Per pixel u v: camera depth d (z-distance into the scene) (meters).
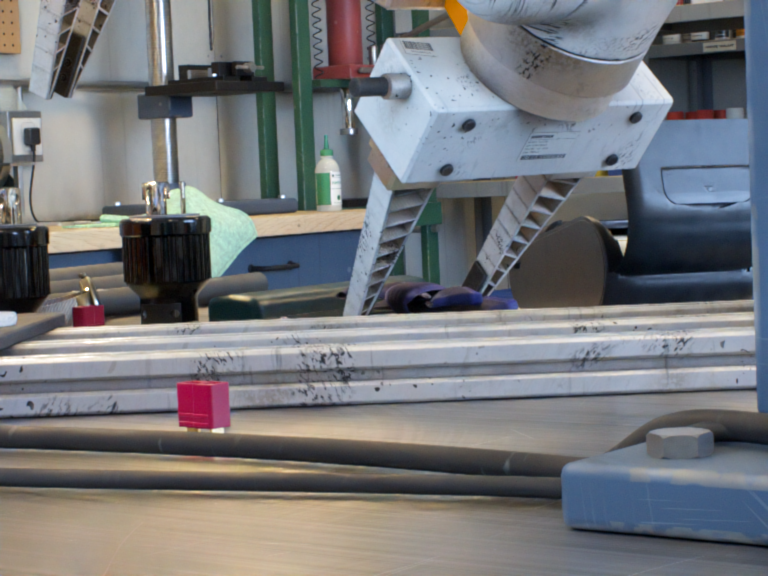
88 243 3.698
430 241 5.192
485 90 0.823
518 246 0.939
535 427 0.602
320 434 0.608
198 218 1.061
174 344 0.747
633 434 0.466
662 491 0.414
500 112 0.820
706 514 0.408
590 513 0.425
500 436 0.585
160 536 0.444
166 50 4.500
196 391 0.598
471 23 0.823
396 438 0.591
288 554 0.416
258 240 4.152
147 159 4.818
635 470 0.419
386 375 0.683
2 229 0.958
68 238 3.658
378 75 0.833
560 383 0.677
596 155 0.876
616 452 0.441
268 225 4.109
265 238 4.170
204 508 0.480
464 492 0.475
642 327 0.740
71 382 0.687
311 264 4.292
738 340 0.674
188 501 0.491
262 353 0.681
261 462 0.553
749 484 0.401
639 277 0.954
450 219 5.835
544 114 0.822
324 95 5.364
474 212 5.934
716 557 0.393
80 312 0.995
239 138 5.088
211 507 0.481
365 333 0.744
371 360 0.679
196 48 4.957
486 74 0.822
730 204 0.944
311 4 4.922
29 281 0.966
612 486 0.421
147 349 0.747
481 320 0.807
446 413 0.647
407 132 0.819
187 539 0.439
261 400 0.681
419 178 0.828
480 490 0.473
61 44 0.934
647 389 0.676
